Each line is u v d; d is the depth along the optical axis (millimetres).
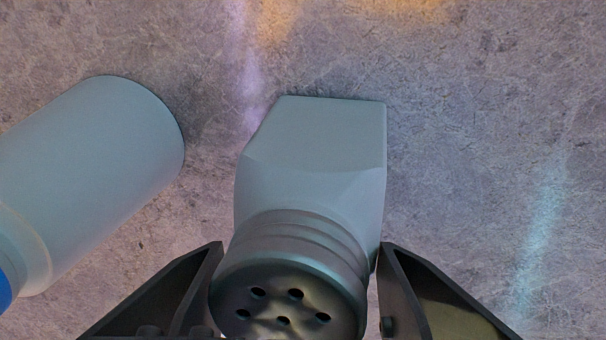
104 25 169
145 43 169
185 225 217
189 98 178
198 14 159
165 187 193
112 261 243
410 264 111
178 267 107
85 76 182
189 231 219
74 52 177
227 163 192
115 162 149
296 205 105
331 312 91
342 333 94
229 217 208
